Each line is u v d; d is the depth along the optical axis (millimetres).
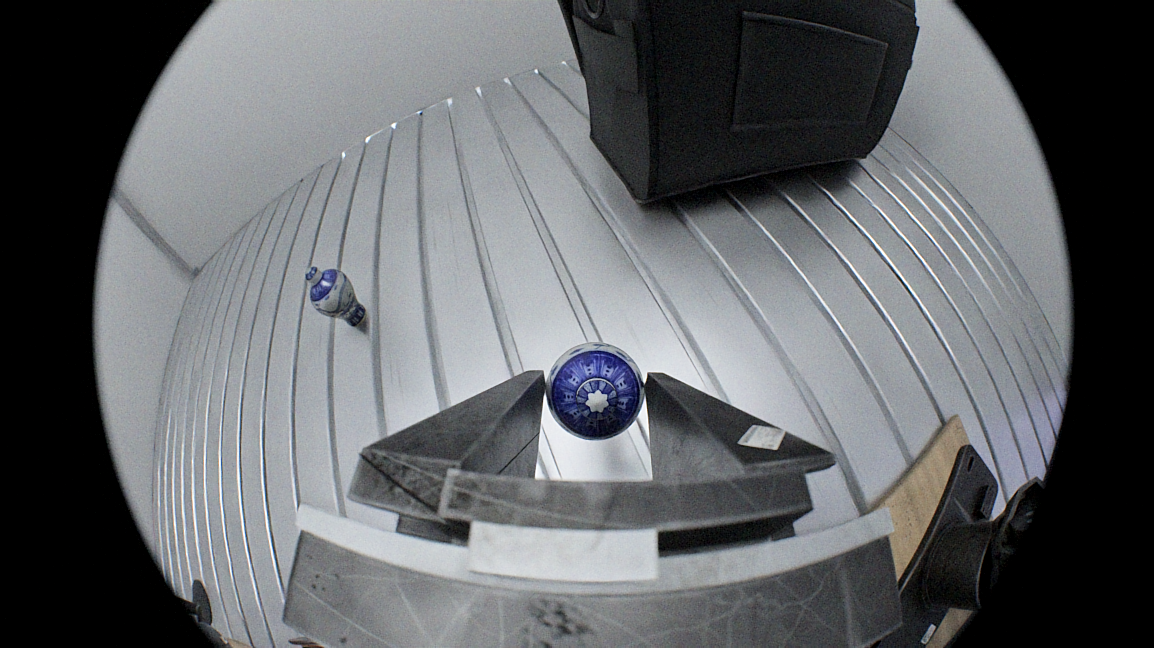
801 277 252
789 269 264
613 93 232
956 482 122
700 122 218
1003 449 124
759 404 206
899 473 158
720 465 56
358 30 345
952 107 220
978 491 109
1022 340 160
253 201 474
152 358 295
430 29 409
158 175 249
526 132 409
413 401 239
